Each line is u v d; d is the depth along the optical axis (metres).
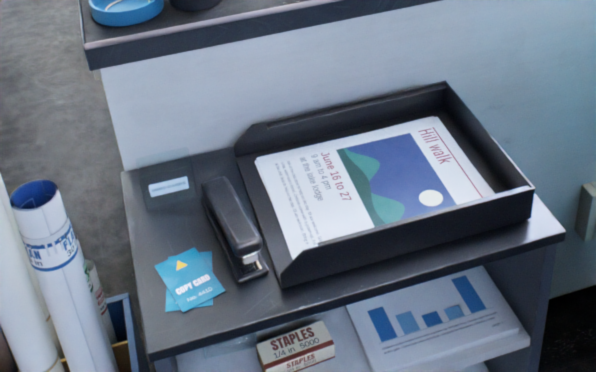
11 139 2.349
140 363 1.281
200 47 1.049
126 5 1.077
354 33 1.132
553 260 1.009
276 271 0.928
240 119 1.145
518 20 1.218
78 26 2.927
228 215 0.944
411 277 0.923
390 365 1.045
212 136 1.145
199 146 1.146
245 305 0.896
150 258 0.964
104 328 1.189
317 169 1.079
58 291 0.979
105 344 1.084
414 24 1.158
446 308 1.121
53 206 0.924
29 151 2.295
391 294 1.147
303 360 1.052
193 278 0.931
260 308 0.891
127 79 1.052
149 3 1.038
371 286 0.912
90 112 2.450
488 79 1.261
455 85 1.245
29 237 0.929
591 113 1.381
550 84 1.312
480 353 1.073
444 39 1.190
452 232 0.955
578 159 1.433
